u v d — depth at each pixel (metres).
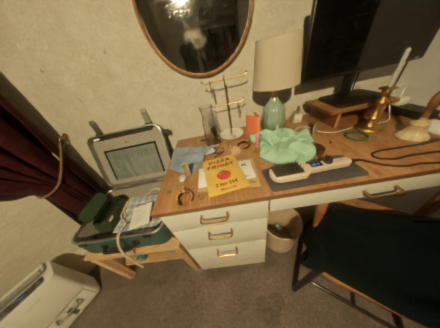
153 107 0.781
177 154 0.712
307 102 0.725
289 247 0.843
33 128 0.694
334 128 0.634
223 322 0.728
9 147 0.585
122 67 0.662
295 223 0.879
